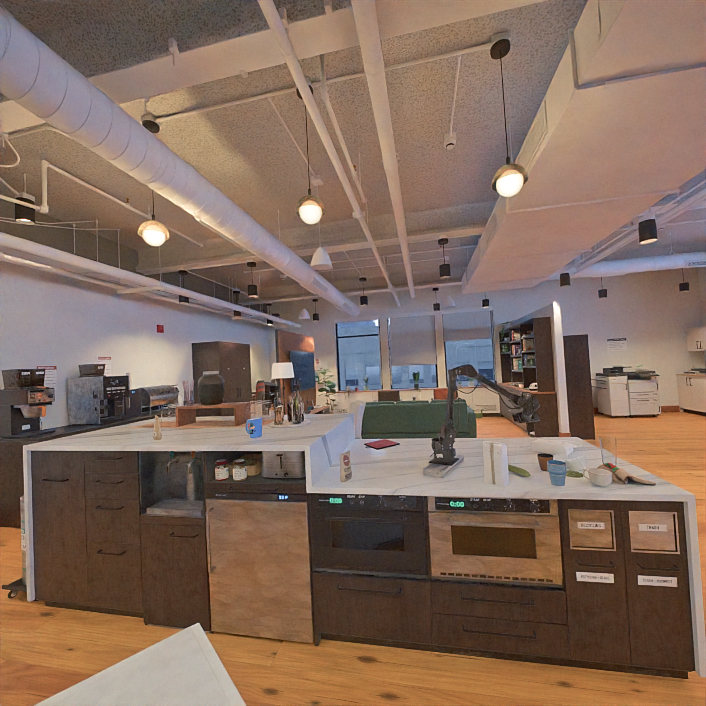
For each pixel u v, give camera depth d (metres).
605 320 8.203
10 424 3.465
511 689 1.483
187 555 1.912
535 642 1.546
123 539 1.999
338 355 9.644
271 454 1.916
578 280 8.339
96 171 3.311
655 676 1.504
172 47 1.733
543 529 1.549
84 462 2.066
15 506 3.405
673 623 1.440
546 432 5.863
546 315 6.114
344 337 9.623
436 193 4.111
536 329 5.929
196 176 2.479
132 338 5.285
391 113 2.763
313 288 5.461
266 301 8.181
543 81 2.517
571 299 8.362
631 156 2.365
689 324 7.851
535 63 2.343
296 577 1.781
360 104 2.640
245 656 1.729
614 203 3.102
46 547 2.112
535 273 5.580
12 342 3.724
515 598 1.567
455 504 1.628
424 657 1.670
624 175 2.617
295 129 2.882
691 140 2.213
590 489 1.532
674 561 1.444
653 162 2.454
